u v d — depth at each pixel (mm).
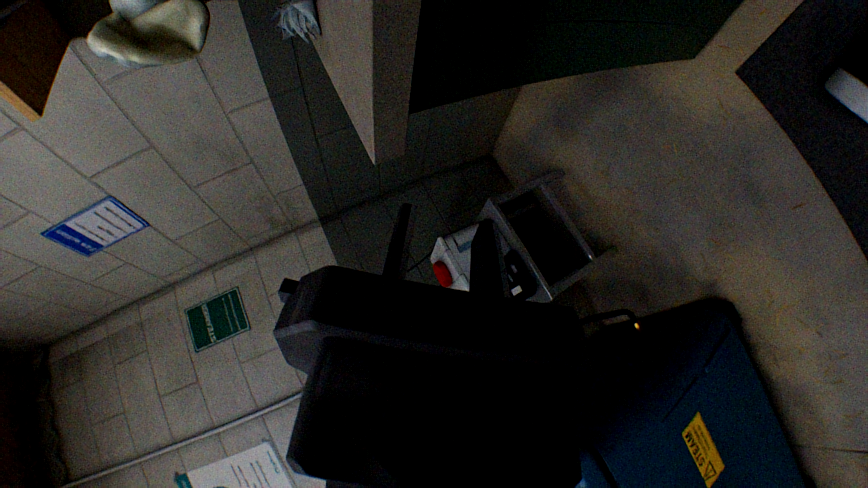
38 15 239
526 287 1062
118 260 837
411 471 62
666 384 608
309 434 64
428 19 226
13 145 354
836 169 412
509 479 64
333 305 90
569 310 110
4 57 185
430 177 1632
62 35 294
